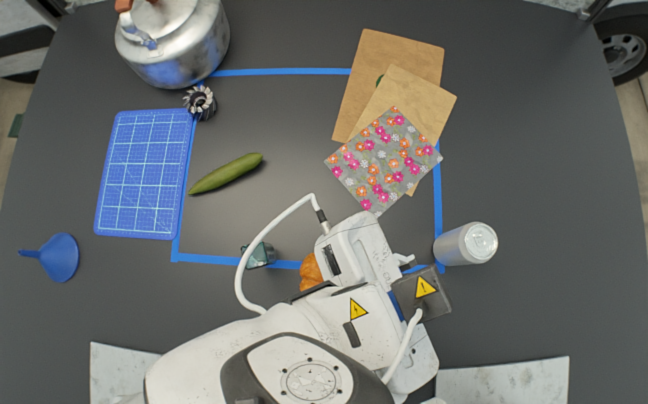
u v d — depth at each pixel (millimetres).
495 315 590
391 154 664
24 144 680
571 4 757
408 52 727
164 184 649
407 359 310
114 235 623
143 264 612
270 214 638
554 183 654
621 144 679
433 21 753
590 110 700
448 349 576
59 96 711
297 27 745
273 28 745
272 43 734
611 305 588
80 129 686
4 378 537
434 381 559
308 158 665
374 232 356
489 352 573
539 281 604
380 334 223
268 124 683
